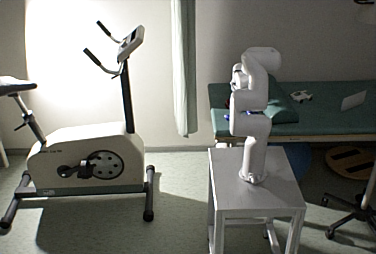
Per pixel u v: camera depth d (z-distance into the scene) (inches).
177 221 94.91
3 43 99.26
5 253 87.29
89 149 90.05
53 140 89.74
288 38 100.16
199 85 107.08
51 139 90.93
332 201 100.19
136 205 99.74
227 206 62.88
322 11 96.49
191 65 89.88
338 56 103.22
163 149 118.36
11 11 94.84
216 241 66.47
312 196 101.85
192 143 117.88
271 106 87.51
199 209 98.28
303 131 85.00
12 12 94.98
